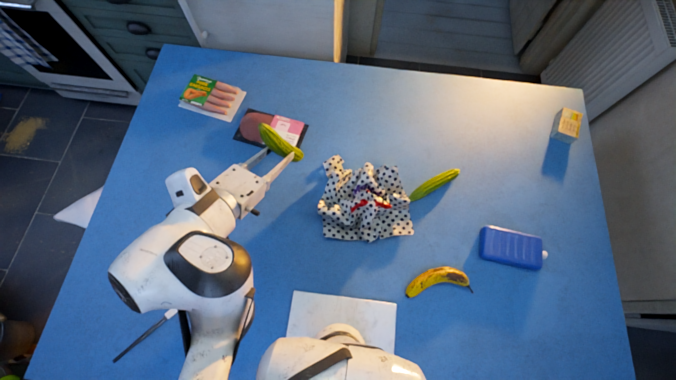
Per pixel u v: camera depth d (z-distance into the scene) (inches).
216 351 17.68
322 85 43.31
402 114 41.78
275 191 37.70
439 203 37.40
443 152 39.83
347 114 41.68
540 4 73.41
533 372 31.22
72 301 33.07
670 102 47.14
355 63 82.22
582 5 63.69
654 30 46.70
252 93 42.70
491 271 34.66
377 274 34.40
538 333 32.48
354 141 40.25
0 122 74.70
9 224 65.99
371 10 70.71
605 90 54.65
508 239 34.56
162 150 39.48
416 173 38.76
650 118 50.02
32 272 62.60
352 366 17.69
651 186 48.49
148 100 42.11
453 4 90.20
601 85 55.70
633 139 52.60
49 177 69.86
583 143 40.53
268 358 18.04
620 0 54.03
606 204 56.44
